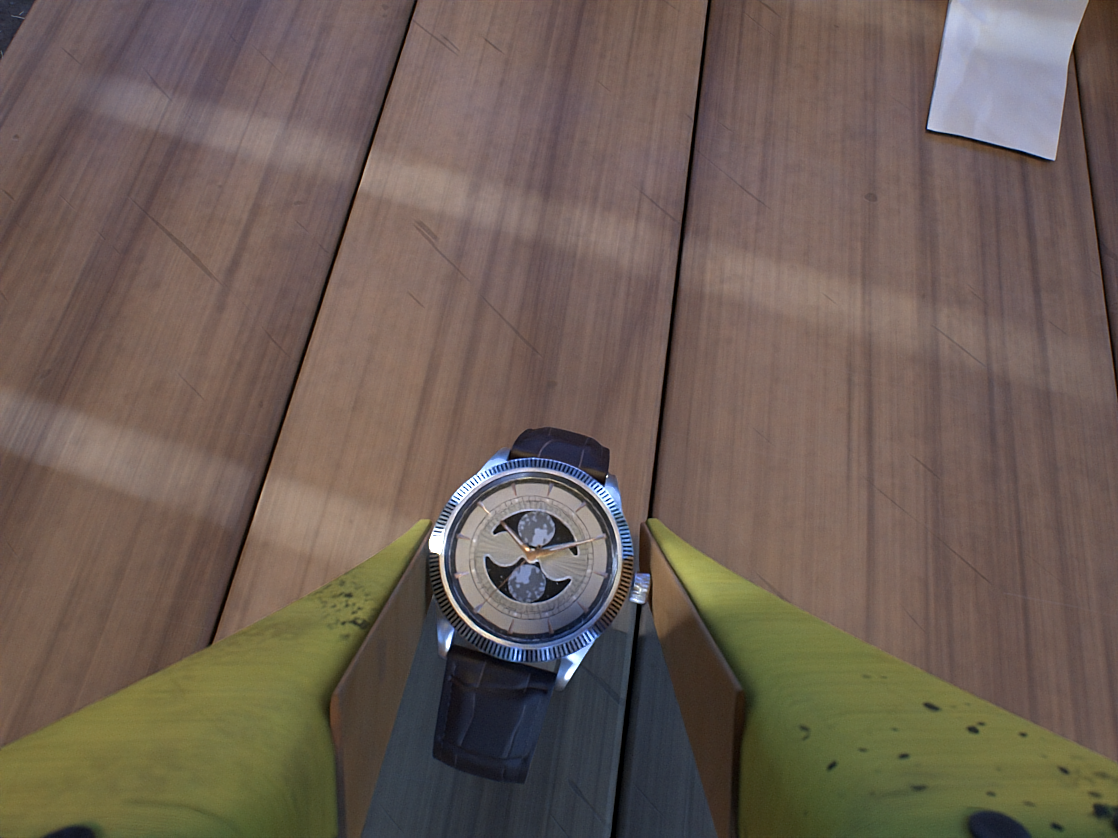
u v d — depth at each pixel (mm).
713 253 251
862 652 99
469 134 267
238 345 234
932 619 208
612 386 232
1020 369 238
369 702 105
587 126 270
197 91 271
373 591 125
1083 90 283
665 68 281
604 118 272
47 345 232
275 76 275
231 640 103
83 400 226
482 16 289
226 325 236
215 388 228
